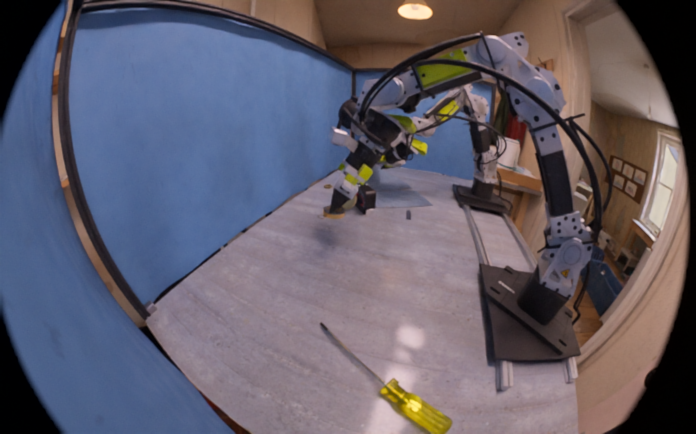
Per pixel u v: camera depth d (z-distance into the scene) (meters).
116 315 0.108
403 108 0.326
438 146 1.013
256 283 0.362
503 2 0.654
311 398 0.184
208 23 0.231
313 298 0.338
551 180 0.161
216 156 0.395
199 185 0.367
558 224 0.164
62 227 0.064
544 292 0.192
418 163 1.096
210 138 0.365
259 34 0.369
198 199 0.372
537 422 0.073
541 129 0.152
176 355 0.197
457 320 0.279
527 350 0.171
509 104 0.185
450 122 0.920
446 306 0.309
